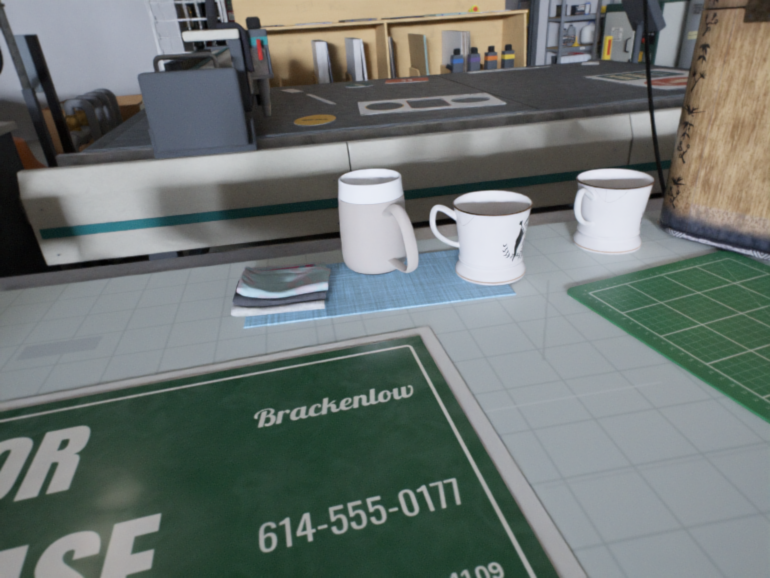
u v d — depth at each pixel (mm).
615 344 515
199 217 1889
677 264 655
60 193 1780
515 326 554
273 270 682
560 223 806
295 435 425
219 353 540
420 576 314
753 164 631
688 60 4943
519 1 8565
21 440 440
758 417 418
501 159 2006
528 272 664
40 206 1784
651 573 311
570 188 2116
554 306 586
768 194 628
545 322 557
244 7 4804
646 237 740
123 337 580
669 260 671
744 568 311
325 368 503
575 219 828
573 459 389
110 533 354
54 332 598
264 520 355
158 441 428
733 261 654
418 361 505
